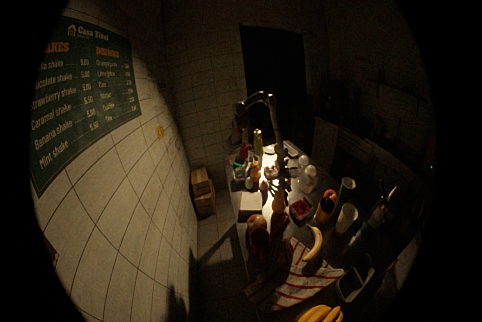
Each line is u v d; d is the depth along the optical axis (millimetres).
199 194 1559
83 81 176
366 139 873
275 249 377
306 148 2234
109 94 356
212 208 1614
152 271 409
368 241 229
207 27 1188
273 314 205
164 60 1156
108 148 352
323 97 1855
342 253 277
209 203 1571
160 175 856
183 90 1432
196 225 1477
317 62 1585
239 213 620
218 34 1252
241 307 649
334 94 1414
